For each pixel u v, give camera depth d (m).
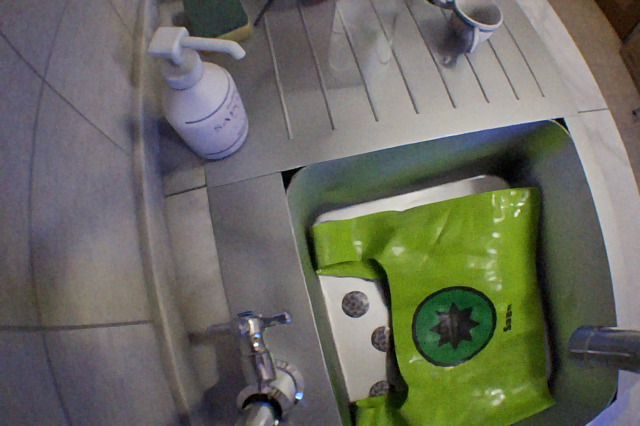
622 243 0.350
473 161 0.475
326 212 0.525
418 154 0.405
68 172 0.193
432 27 0.407
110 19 0.272
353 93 0.381
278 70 0.386
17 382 0.094
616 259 0.343
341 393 0.409
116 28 0.288
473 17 0.391
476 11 0.381
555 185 0.433
